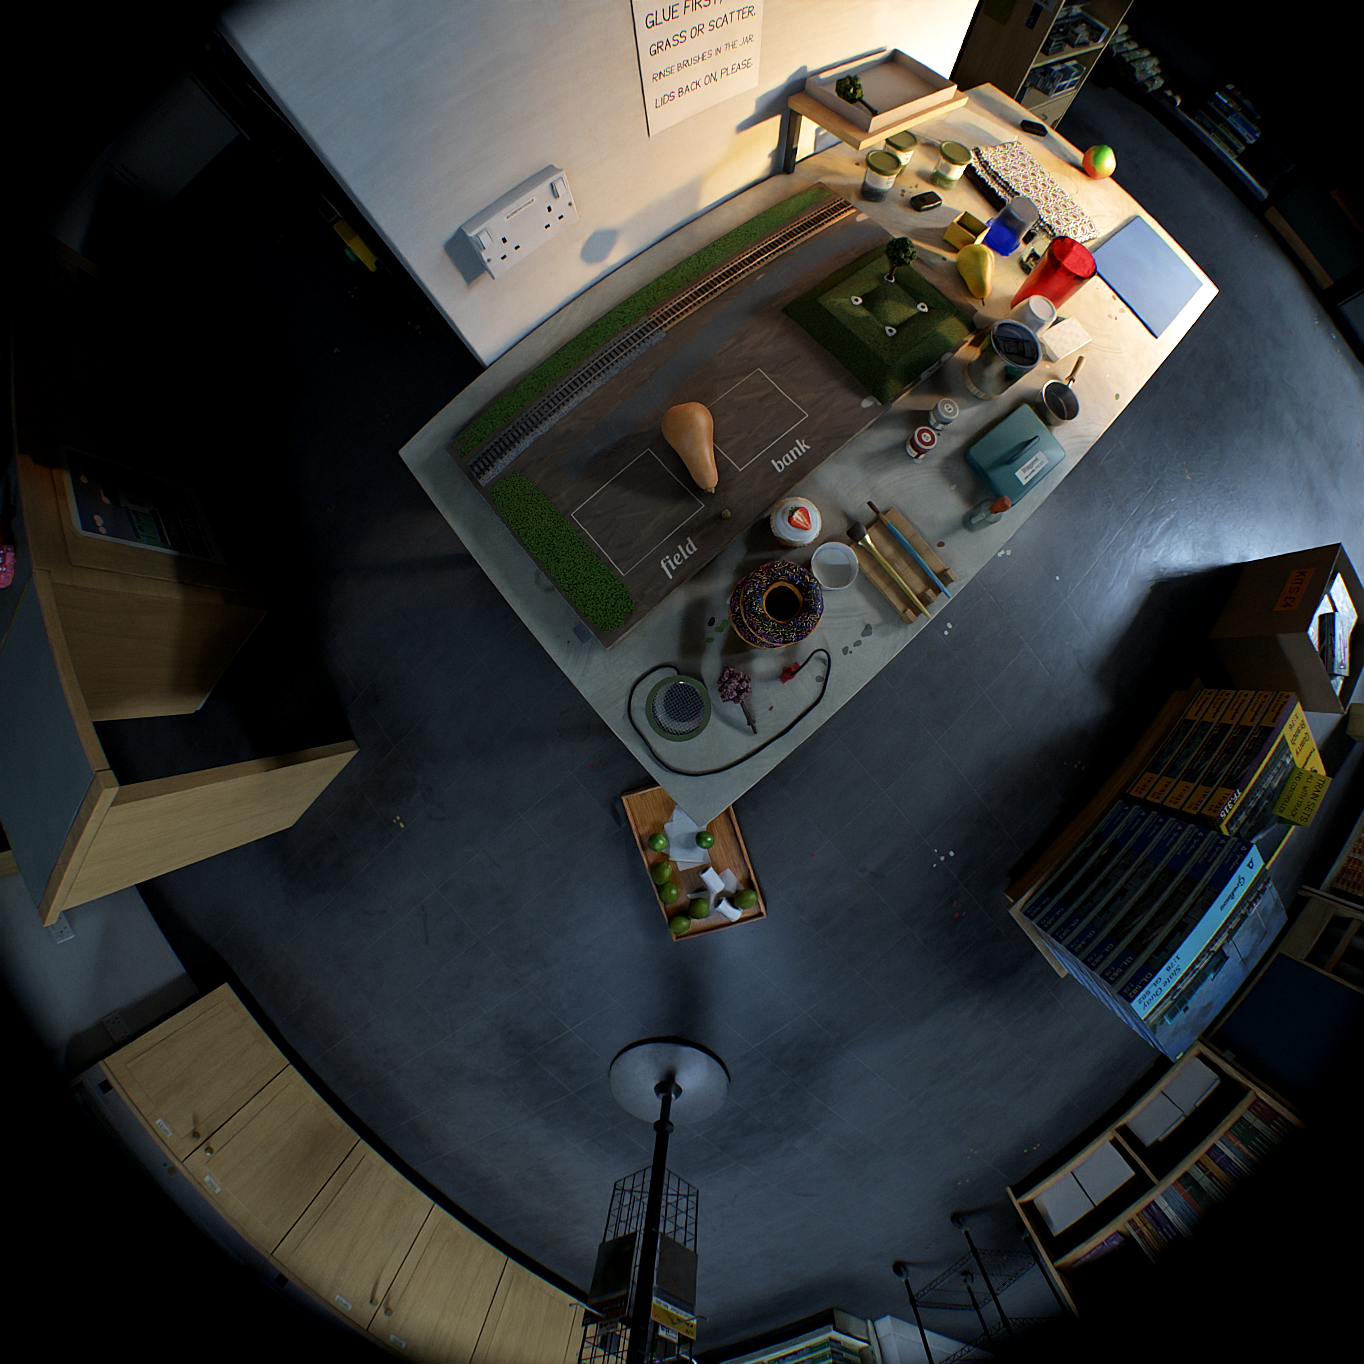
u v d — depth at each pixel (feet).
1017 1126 4.333
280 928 4.764
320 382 5.151
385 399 5.092
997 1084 4.402
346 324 5.194
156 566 3.299
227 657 4.545
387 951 4.719
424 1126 4.554
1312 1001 3.108
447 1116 4.562
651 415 2.181
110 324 3.910
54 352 2.791
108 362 3.653
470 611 4.906
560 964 4.671
